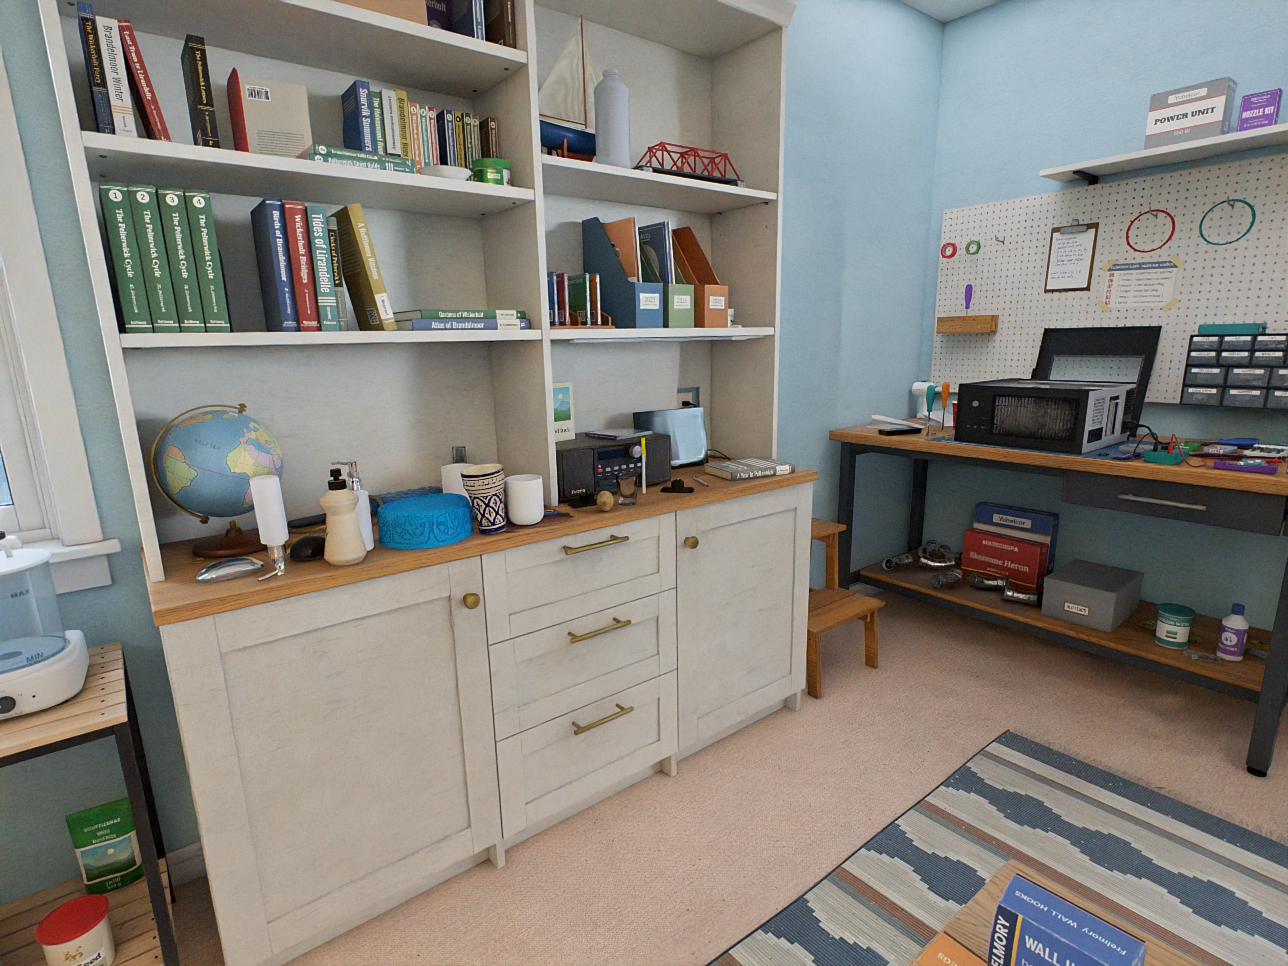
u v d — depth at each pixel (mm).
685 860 1586
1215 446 2062
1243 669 1979
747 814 1735
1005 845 1605
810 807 1755
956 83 2794
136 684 1440
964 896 1462
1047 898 423
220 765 1154
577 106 1673
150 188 1112
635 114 1933
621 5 1717
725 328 1911
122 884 1361
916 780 1852
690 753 1987
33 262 1224
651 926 1410
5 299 1280
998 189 2730
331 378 1553
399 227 1590
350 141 1445
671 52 1973
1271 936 1351
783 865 1565
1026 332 2708
